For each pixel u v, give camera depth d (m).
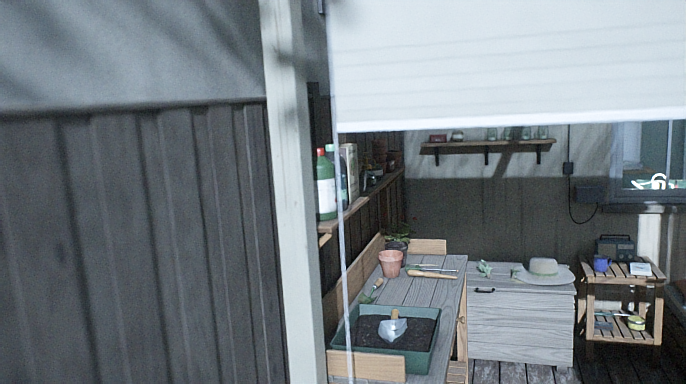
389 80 1.384
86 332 0.946
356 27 1.377
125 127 1.035
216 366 1.361
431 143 3.743
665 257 3.603
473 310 3.416
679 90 1.209
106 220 0.986
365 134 2.871
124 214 1.031
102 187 0.975
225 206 1.406
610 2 1.209
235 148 1.473
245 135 1.531
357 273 2.504
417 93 1.372
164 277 1.162
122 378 1.035
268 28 1.481
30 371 0.834
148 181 1.111
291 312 1.636
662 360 3.424
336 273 2.369
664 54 1.202
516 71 1.295
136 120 1.075
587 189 3.558
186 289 1.232
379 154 2.627
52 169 0.868
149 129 1.114
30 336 0.828
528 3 1.255
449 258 2.965
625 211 3.583
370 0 1.354
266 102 1.668
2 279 0.789
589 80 1.255
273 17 1.471
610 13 1.213
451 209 3.942
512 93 1.308
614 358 3.478
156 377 1.126
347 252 2.540
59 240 0.881
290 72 1.488
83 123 0.940
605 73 1.243
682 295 3.406
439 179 3.923
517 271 3.562
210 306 1.333
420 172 3.953
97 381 0.971
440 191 3.939
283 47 1.479
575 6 1.230
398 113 1.397
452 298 2.398
